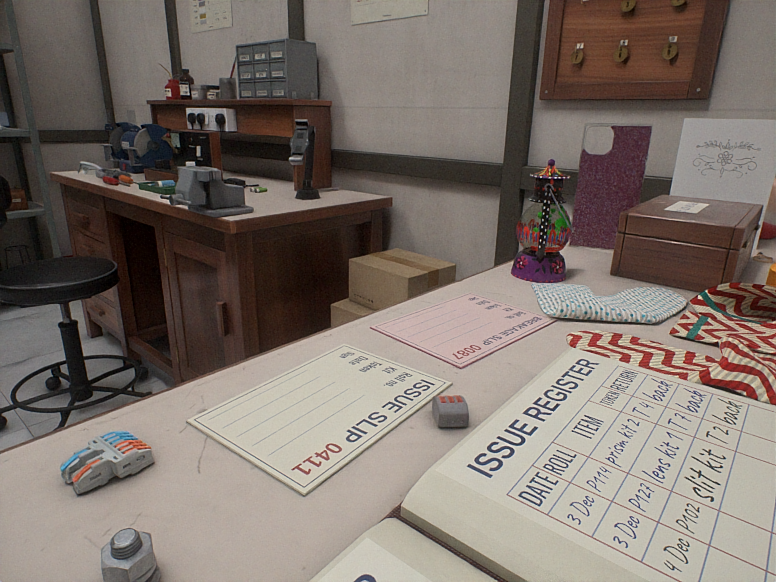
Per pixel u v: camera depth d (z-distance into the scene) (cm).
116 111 326.1
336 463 26.8
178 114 238.8
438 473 23.9
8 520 22.9
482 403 32.9
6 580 20.0
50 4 299.2
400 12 164.0
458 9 150.4
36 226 315.0
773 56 105.3
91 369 222.6
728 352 35.7
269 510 23.7
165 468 26.4
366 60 178.3
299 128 162.6
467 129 157.4
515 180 147.6
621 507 21.9
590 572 19.0
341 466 26.6
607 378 32.8
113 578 18.5
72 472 25.1
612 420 28.3
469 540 20.9
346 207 165.1
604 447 25.9
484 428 27.3
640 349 40.0
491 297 52.3
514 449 25.6
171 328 183.2
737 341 37.0
